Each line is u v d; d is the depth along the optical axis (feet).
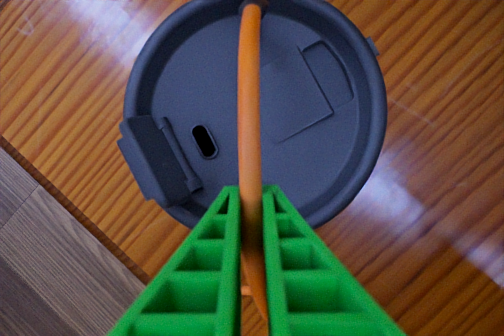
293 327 0.256
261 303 0.484
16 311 3.652
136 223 1.098
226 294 0.283
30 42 1.138
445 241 1.015
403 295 1.023
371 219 1.034
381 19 1.040
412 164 1.026
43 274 3.632
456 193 1.014
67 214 3.617
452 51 1.021
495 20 1.011
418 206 1.023
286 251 0.345
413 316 1.020
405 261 1.024
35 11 1.137
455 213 1.014
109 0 1.116
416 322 1.019
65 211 3.620
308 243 0.342
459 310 1.009
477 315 1.004
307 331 0.256
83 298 3.590
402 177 1.028
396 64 1.034
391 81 1.035
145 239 1.094
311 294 0.302
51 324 3.616
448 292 1.012
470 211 1.010
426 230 1.020
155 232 1.092
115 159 1.107
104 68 1.114
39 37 1.135
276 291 0.283
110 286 3.566
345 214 1.041
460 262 1.010
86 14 1.122
